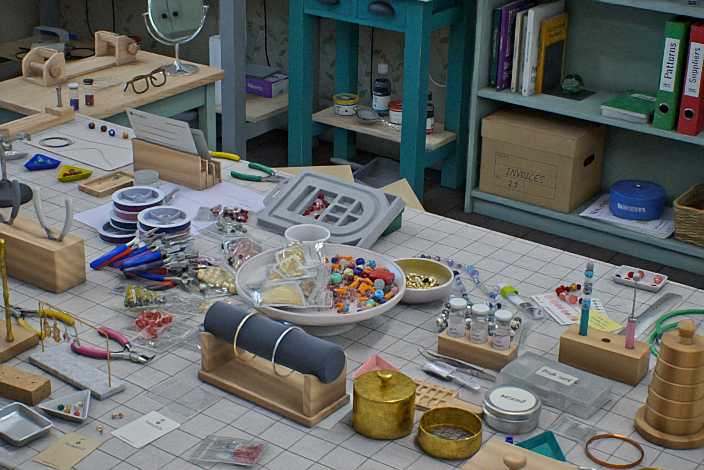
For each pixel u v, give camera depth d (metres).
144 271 1.873
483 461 1.336
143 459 1.478
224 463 1.475
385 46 4.526
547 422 1.576
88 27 5.343
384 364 1.682
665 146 3.993
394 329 1.793
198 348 1.727
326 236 2.009
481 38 3.947
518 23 3.914
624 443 1.536
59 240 1.865
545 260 2.022
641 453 1.513
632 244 3.881
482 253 2.041
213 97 3.166
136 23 5.211
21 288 1.882
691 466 1.494
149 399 1.600
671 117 3.667
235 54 4.210
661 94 3.662
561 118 4.060
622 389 1.655
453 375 1.655
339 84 4.522
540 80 3.973
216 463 1.474
